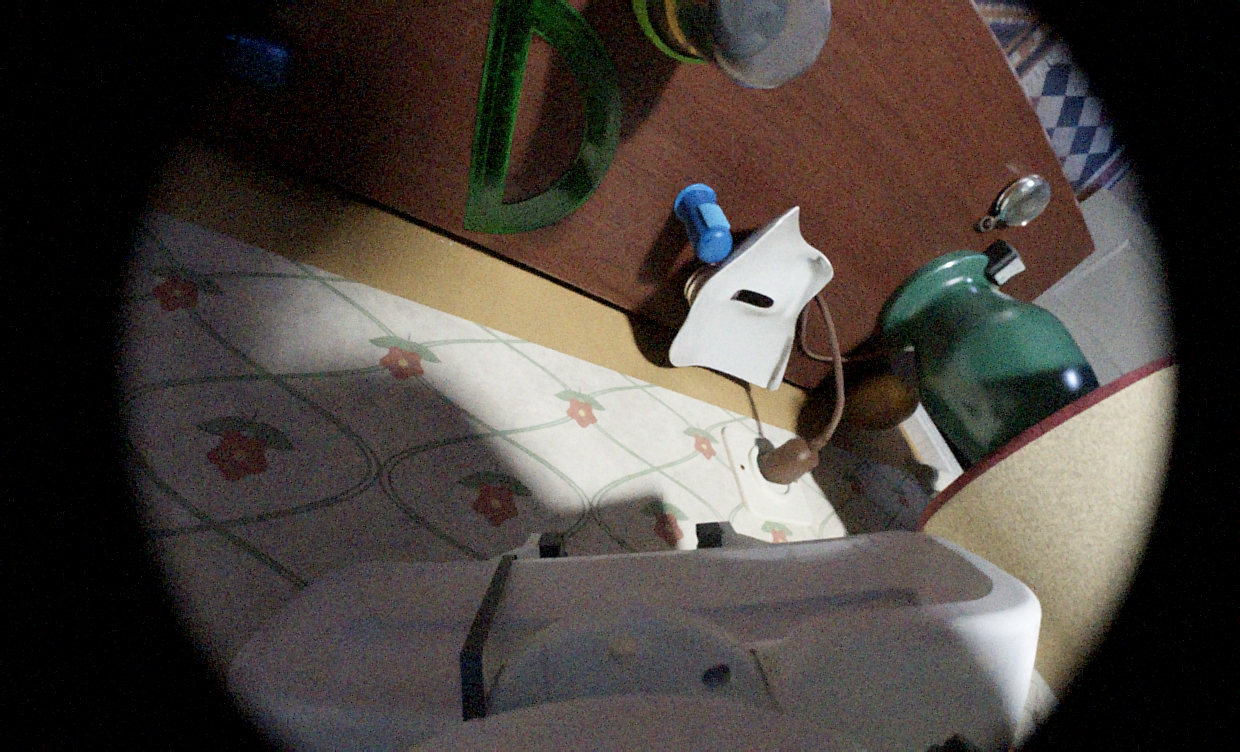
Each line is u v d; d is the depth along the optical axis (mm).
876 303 438
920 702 78
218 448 161
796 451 350
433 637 107
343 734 76
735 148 302
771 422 453
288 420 186
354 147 258
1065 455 240
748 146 302
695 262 367
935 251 399
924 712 78
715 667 92
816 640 80
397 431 215
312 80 226
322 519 171
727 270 348
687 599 117
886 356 506
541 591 124
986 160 334
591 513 254
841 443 525
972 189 353
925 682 78
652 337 417
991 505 272
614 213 323
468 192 292
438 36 225
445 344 266
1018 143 325
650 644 85
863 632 80
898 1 242
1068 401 301
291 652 93
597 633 85
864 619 84
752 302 410
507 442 250
